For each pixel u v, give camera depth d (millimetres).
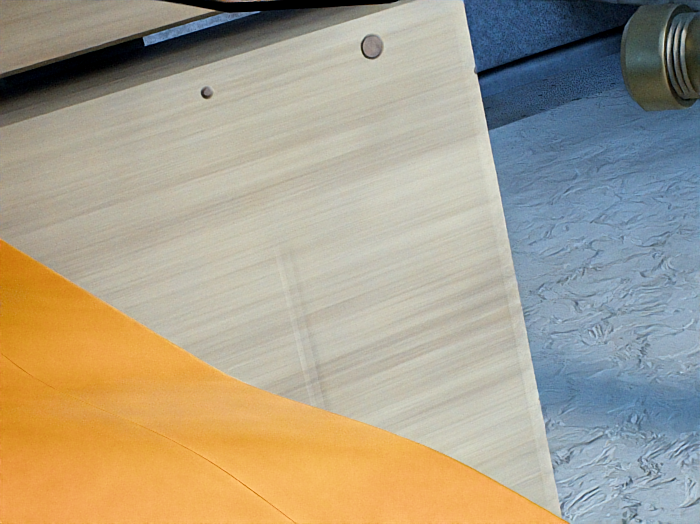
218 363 223
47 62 208
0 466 81
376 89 225
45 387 105
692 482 541
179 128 215
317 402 230
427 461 89
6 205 207
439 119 230
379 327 232
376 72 225
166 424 94
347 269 228
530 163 897
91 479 80
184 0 110
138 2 209
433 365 237
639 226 772
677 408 592
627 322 672
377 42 224
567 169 874
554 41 1111
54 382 107
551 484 250
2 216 207
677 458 558
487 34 1089
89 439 88
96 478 80
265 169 221
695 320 660
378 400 234
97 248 213
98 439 88
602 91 1050
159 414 97
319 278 227
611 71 1091
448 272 235
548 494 249
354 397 232
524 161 902
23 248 209
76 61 230
